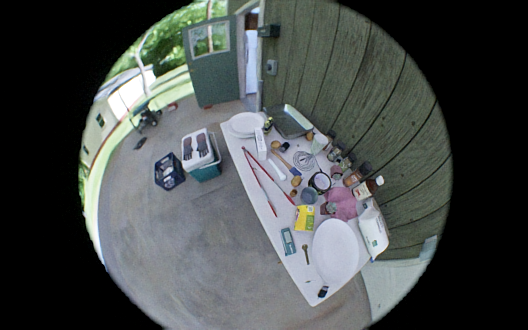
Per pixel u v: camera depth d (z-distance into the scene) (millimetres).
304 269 351
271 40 594
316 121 772
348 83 387
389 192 390
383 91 234
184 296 546
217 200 1204
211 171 1208
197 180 1215
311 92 665
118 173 1191
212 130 1724
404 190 286
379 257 430
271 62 757
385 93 230
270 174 553
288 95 906
